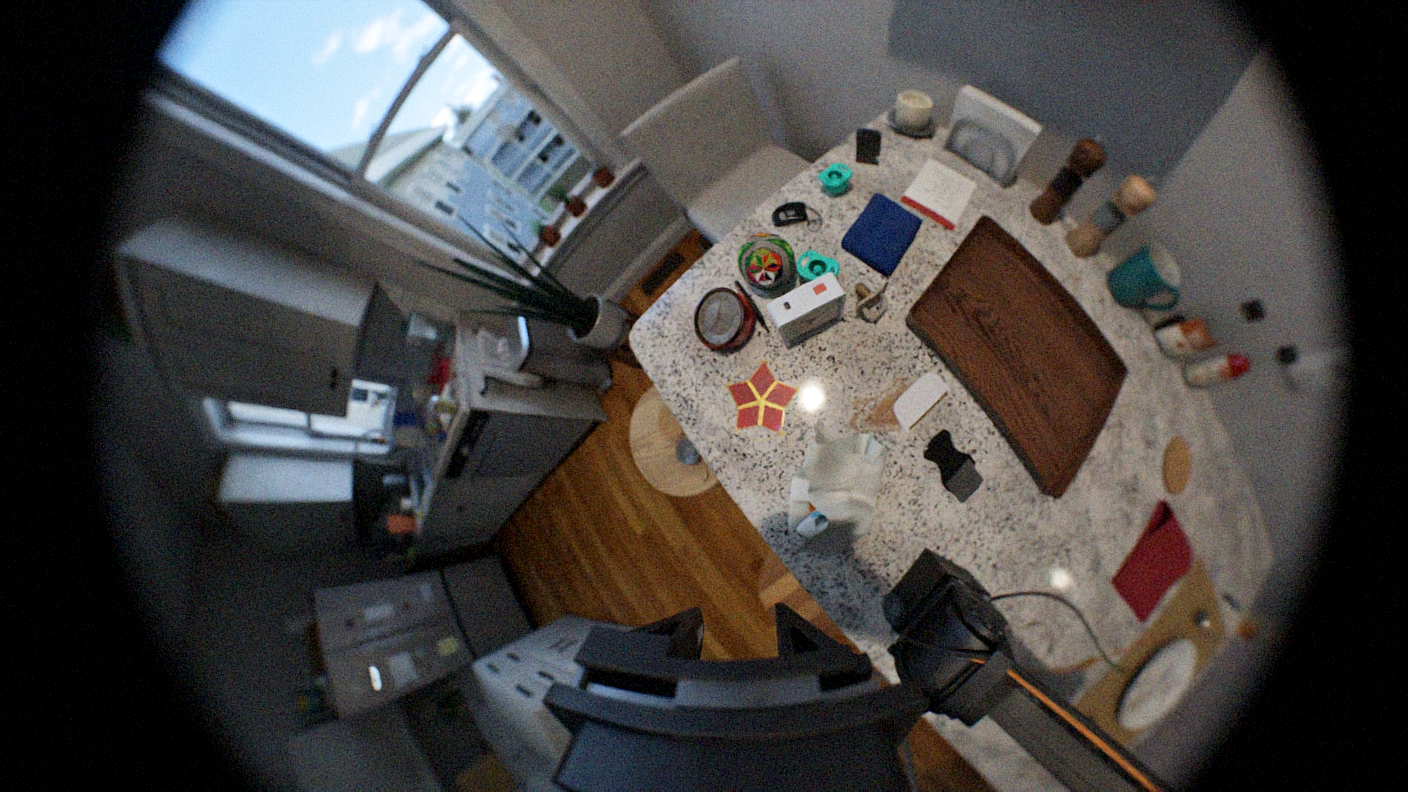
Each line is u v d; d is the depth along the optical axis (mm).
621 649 54
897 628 179
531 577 1623
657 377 437
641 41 635
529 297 820
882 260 324
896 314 323
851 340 341
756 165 788
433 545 1175
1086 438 157
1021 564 170
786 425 350
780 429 350
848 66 374
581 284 1473
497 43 371
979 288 274
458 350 879
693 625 82
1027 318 235
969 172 300
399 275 665
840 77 419
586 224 1199
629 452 1489
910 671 103
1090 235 159
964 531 225
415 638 622
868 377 323
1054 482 174
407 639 572
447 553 1401
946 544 230
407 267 678
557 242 1142
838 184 356
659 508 1349
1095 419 154
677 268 1637
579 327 1081
